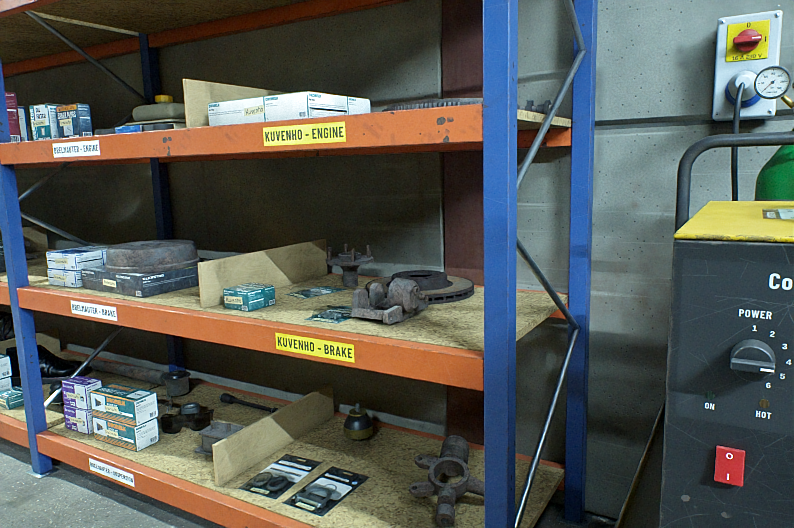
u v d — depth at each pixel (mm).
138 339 2475
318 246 1793
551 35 1446
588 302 1462
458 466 1420
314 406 1823
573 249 1441
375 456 1640
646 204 1393
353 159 1794
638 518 763
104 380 2303
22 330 1795
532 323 1240
